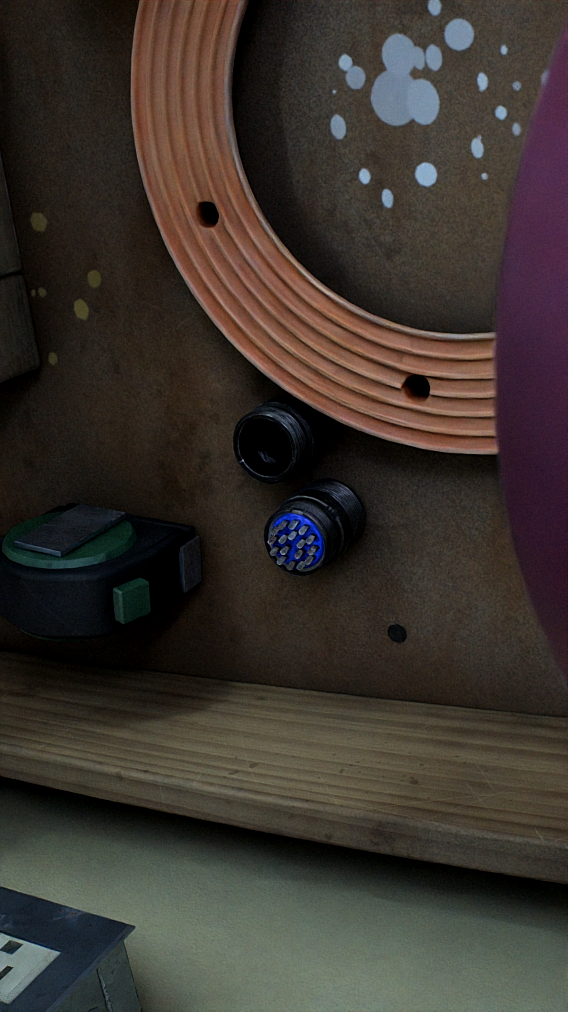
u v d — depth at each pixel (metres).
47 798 0.533
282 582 0.483
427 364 0.393
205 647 0.519
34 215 0.482
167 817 0.502
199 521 0.495
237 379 0.458
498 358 0.064
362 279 0.414
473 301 0.395
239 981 0.388
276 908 0.426
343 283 0.419
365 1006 0.365
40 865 0.479
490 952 0.379
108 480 0.513
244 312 0.423
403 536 0.444
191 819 0.497
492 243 0.383
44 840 0.498
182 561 0.487
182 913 0.432
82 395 0.504
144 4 0.396
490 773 0.404
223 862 0.461
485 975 0.368
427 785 0.405
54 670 0.557
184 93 0.403
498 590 0.431
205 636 0.517
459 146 0.376
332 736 0.452
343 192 0.405
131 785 0.453
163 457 0.492
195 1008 0.378
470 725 0.440
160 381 0.479
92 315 0.485
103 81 0.439
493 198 0.377
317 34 0.387
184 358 0.468
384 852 0.397
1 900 0.380
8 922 0.367
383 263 0.407
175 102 0.406
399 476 0.436
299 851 0.460
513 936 0.385
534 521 0.060
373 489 0.444
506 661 0.440
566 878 0.360
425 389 0.411
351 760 0.431
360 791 0.409
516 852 0.367
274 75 0.401
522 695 0.441
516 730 0.430
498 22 0.352
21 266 0.493
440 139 0.378
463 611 0.442
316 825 0.409
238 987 0.385
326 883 0.436
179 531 0.491
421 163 0.385
